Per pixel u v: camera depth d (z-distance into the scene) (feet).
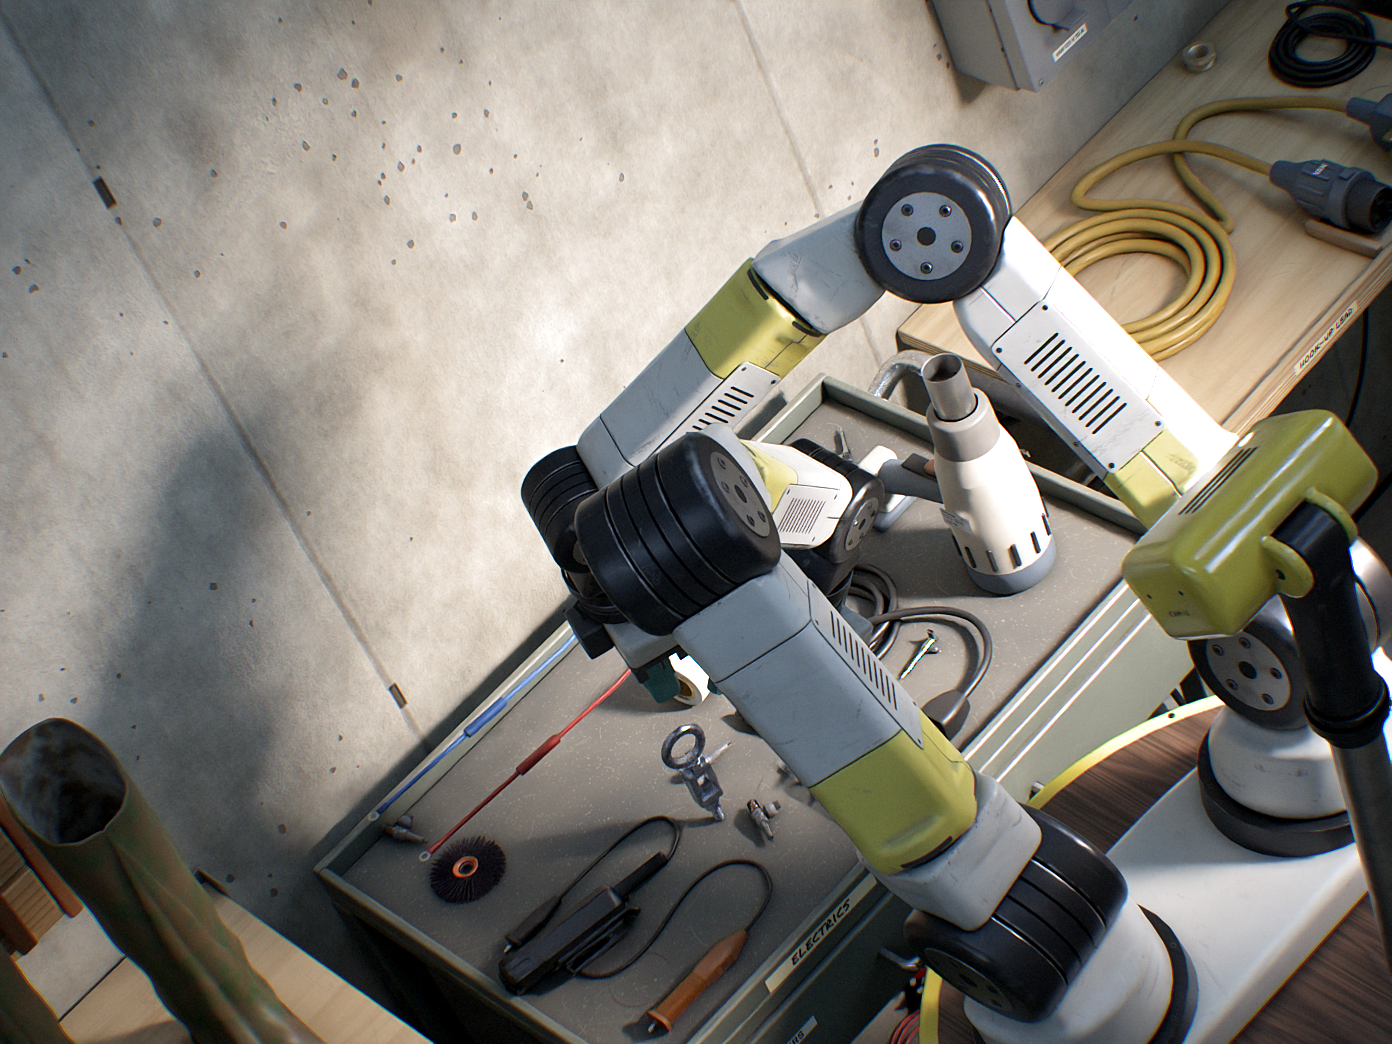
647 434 7.650
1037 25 9.713
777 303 7.491
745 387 7.621
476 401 9.111
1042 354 7.395
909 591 9.167
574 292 9.233
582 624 8.177
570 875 8.820
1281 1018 7.580
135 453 8.316
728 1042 8.263
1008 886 7.048
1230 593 6.074
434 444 9.055
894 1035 9.668
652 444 7.649
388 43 8.433
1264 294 9.845
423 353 8.906
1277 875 7.688
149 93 7.949
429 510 9.130
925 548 9.267
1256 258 9.971
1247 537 6.101
